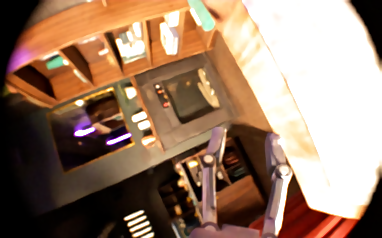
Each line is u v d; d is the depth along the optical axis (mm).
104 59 1767
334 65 204
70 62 1205
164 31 1605
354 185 229
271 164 126
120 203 4929
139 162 2103
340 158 243
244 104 1894
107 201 4882
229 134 2629
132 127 2189
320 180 318
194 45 1971
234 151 2299
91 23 1090
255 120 1816
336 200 291
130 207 4947
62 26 1053
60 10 1069
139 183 5151
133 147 2133
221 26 433
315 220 694
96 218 4467
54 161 1939
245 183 2176
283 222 763
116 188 5012
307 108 273
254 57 368
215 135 153
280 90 336
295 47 249
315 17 199
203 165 131
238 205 2098
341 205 281
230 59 1796
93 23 1092
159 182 5247
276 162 128
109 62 1609
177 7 1223
